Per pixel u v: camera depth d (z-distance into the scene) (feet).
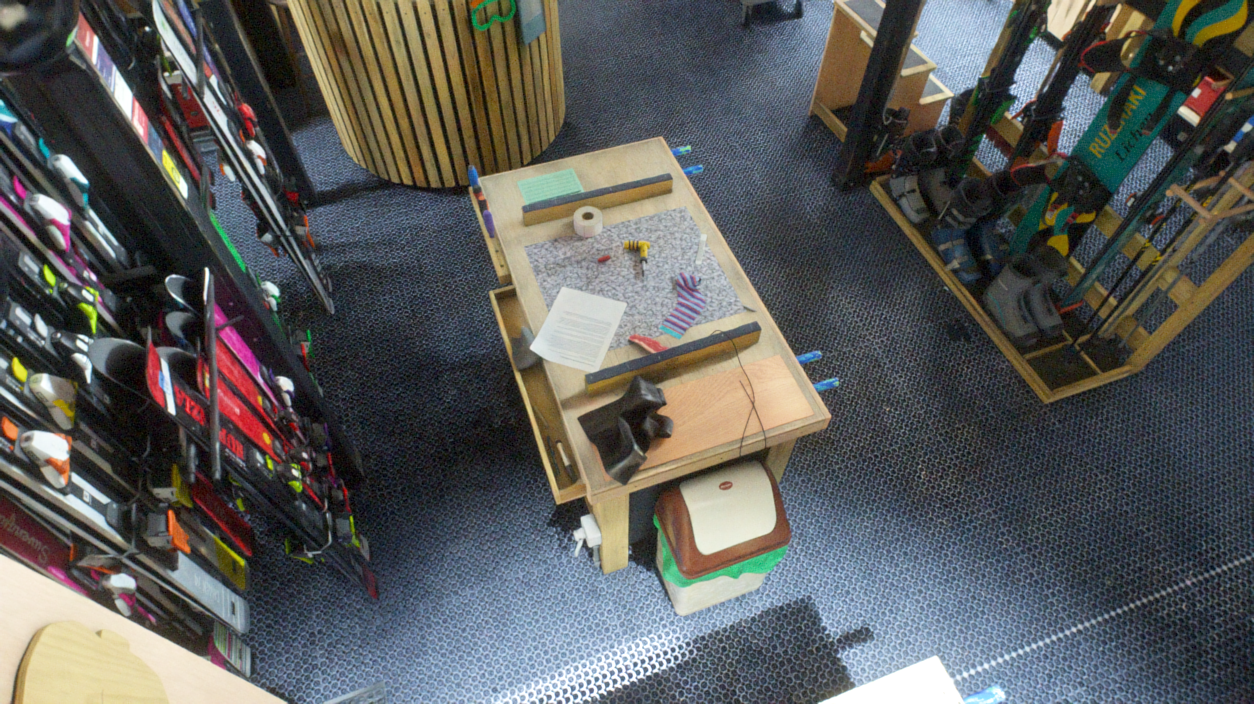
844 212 12.164
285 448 6.613
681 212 8.201
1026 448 9.584
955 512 9.076
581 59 14.734
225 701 3.708
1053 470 9.419
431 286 11.196
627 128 13.461
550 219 8.091
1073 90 14.147
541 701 7.802
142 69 7.952
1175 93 8.550
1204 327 10.788
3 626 2.362
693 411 6.668
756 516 6.983
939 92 12.889
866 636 8.237
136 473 5.344
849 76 13.273
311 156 12.970
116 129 4.943
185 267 5.969
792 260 11.525
